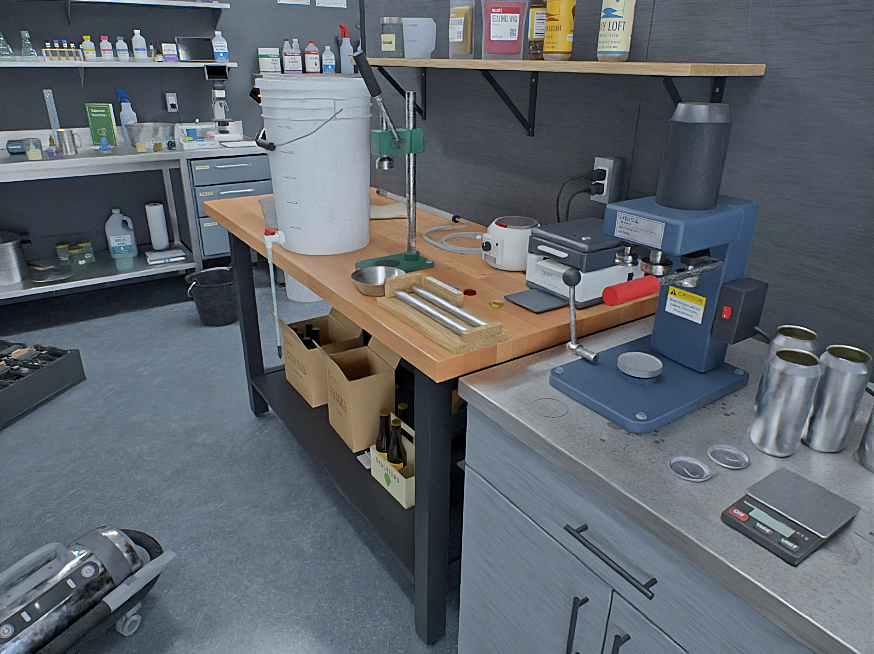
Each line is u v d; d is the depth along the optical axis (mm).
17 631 1353
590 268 1303
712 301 1060
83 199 3735
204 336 3319
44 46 3375
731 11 1211
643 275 1419
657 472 882
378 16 2272
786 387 869
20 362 2712
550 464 983
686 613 811
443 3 1943
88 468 2255
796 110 1152
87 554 1527
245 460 2309
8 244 3218
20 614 1374
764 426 910
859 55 1050
